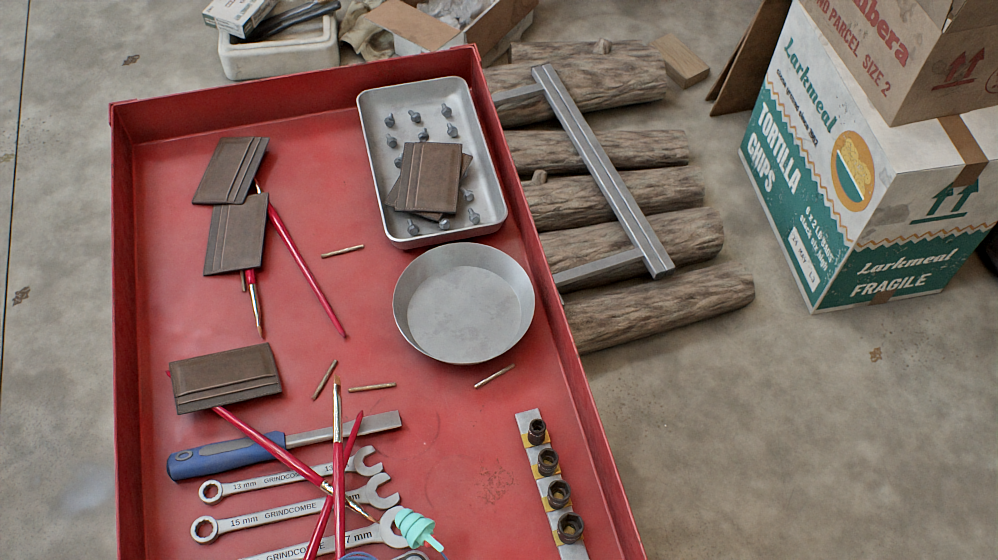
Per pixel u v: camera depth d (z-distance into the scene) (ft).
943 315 6.300
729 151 7.116
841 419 5.830
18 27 7.756
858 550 5.345
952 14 5.724
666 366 6.022
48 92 7.316
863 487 5.570
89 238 6.497
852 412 5.860
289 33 7.646
